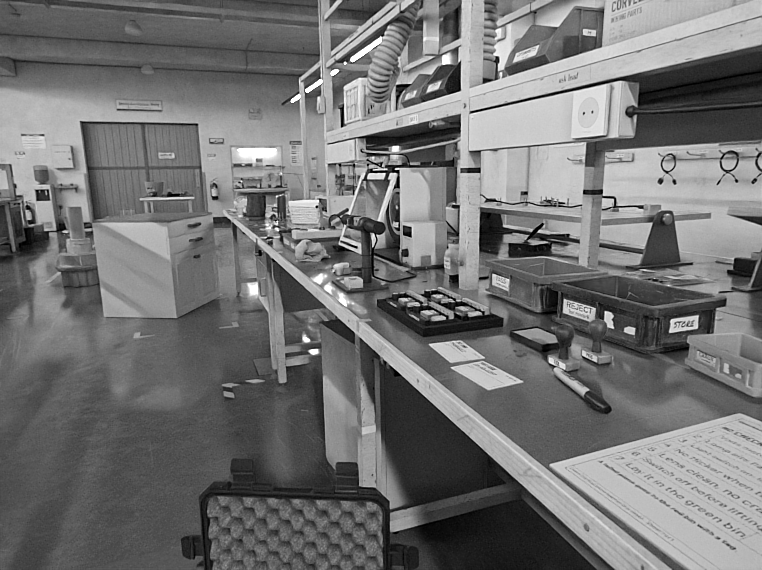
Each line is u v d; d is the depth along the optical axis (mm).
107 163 11850
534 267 1390
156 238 4065
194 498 1850
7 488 1934
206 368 3092
